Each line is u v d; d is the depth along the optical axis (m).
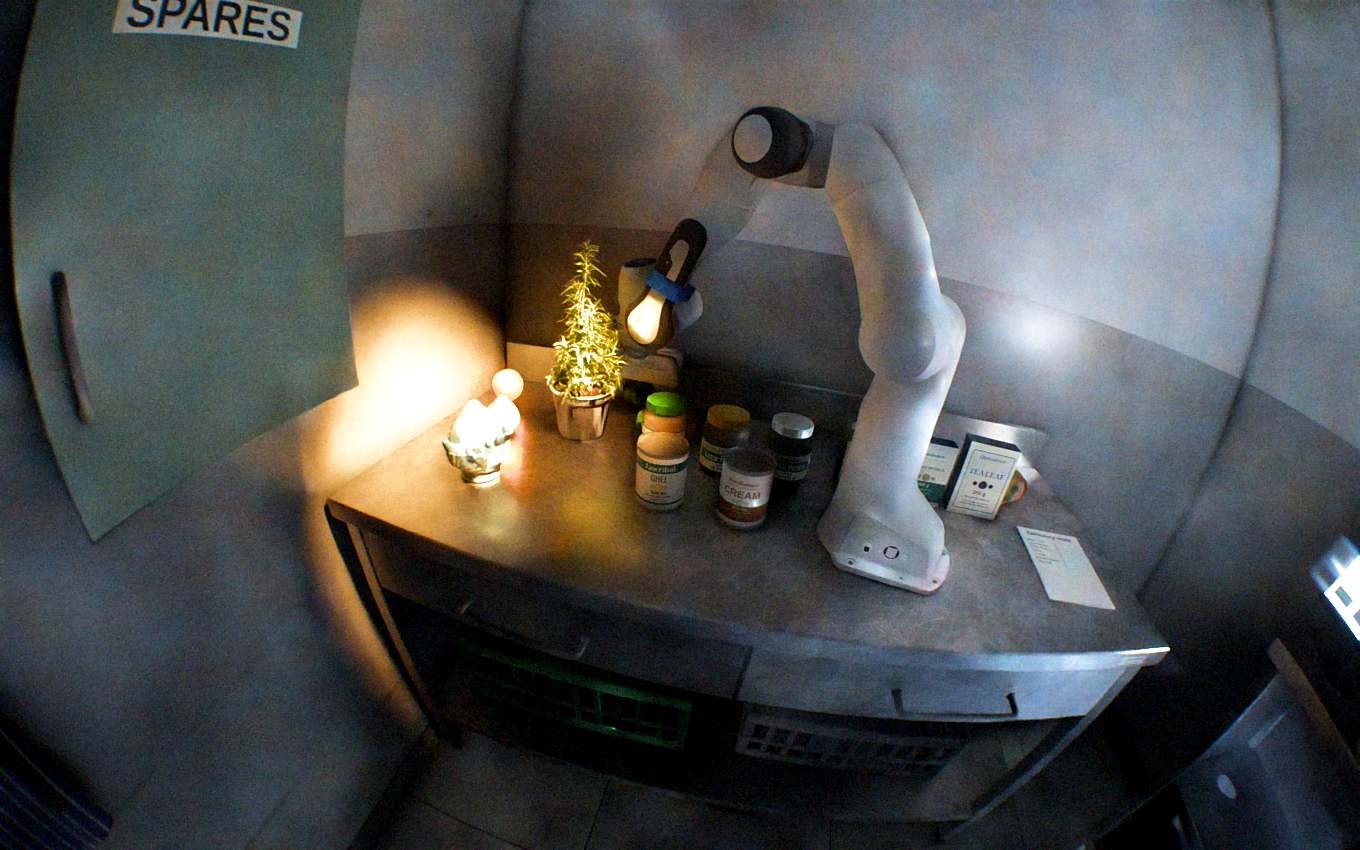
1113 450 0.947
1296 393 0.537
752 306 1.009
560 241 1.025
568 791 0.922
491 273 1.021
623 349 1.001
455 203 0.826
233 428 0.293
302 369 0.373
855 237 0.536
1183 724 0.680
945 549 0.664
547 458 0.818
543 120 0.914
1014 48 0.656
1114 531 1.030
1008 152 0.759
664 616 0.533
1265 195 0.542
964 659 0.485
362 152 0.551
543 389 1.114
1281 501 0.561
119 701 0.190
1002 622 0.525
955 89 0.733
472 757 0.947
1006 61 0.675
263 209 0.279
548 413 0.992
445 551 0.572
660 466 0.673
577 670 1.050
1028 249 0.830
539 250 1.042
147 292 0.182
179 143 0.169
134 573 0.261
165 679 0.276
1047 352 0.904
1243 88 0.445
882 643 0.498
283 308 0.334
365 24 0.440
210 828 0.253
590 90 0.872
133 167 0.135
